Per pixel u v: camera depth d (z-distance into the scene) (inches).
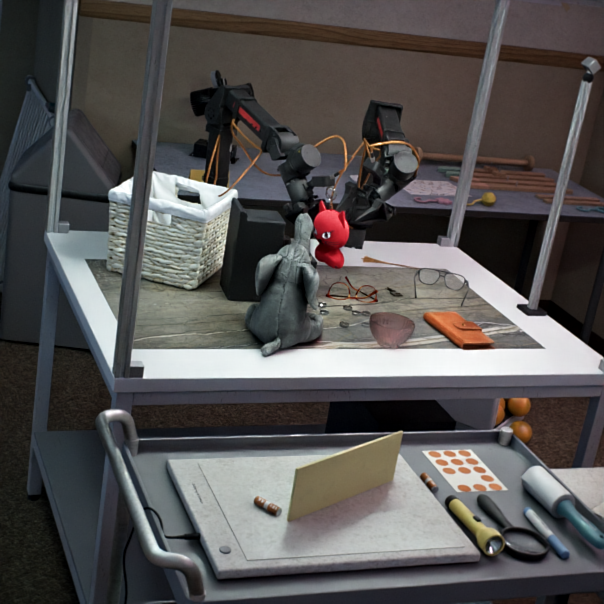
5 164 212.32
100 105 177.26
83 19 171.51
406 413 124.74
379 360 105.91
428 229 204.47
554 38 198.19
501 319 120.88
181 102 181.21
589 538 77.73
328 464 75.00
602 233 204.44
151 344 101.29
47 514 133.10
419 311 119.32
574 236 212.24
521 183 190.71
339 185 173.74
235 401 99.14
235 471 79.12
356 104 190.95
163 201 112.25
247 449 84.03
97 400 161.25
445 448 89.05
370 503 77.93
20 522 130.77
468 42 192.99
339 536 73.52
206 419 161.00
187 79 180.13
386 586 69.13
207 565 69.82
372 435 87.53
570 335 119.74
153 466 79.71
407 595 69.76
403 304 120.52
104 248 122.42
